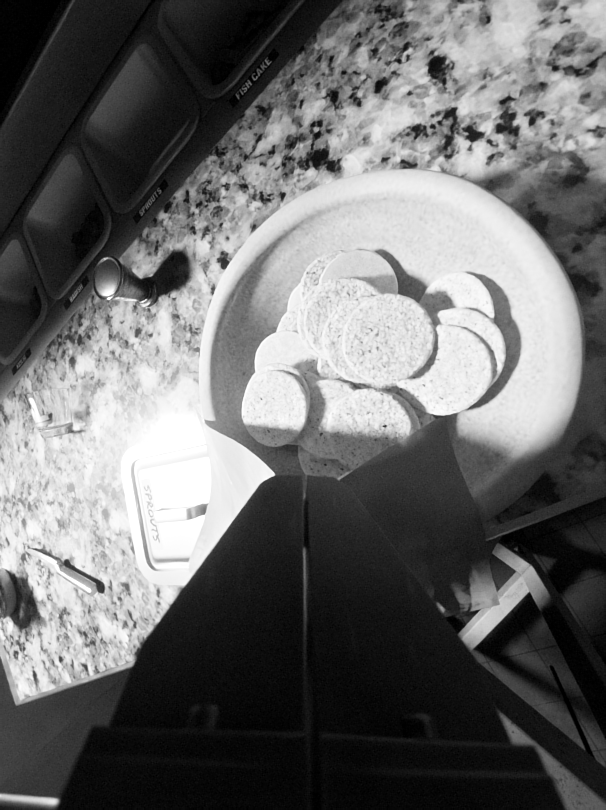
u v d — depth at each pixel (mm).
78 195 474
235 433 243
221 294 234
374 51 253
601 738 858
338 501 103
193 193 332
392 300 184
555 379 152
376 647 64
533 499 214
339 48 265
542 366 158
